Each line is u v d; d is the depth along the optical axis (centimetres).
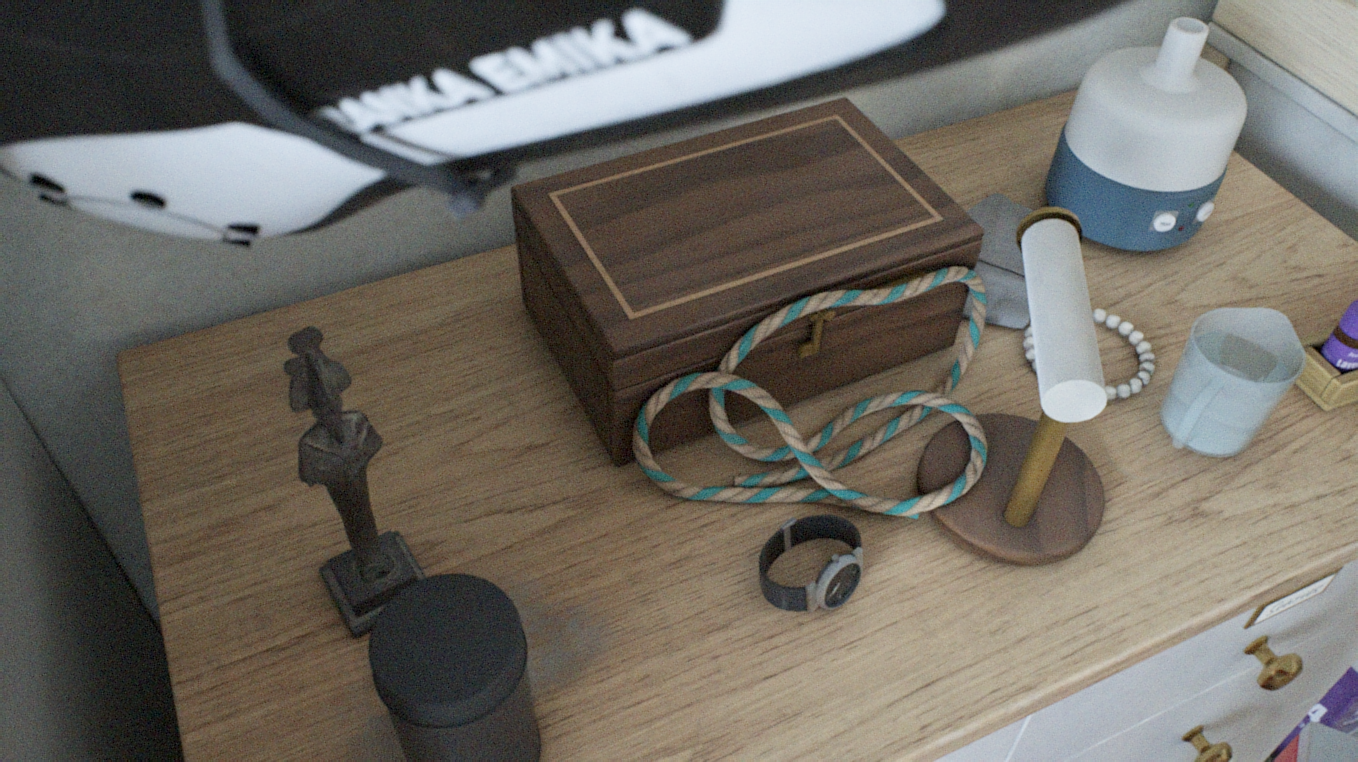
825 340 71.3
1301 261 86.4
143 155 20.8
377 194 22.4
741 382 66.9
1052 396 57.3
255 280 80.9
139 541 93.4
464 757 51.2
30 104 20.0
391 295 81.8
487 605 50.8
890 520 68.8
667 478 68.7
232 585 64.7
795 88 16.1
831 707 60.2
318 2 15.8
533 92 16.9
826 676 61.5
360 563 62.4
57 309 75.6
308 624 63.1
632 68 15.8
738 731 59.2
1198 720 88.2
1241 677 84.5
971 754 67.5
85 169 21.4
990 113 102.9
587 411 73.0
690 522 68.4
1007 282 82.5
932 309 74.4
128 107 19.4
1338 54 92.6
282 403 74.4
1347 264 86.3
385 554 64.1
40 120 20.2
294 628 62.9
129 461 87.2
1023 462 63.6
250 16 16.9
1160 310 82.3
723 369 67.3
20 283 73.2
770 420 74.2
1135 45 105.3
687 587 65.2
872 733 59.3
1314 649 88.9
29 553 68.6
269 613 63.5
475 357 77.6
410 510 68.6
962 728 59.6
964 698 60.7
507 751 52.9
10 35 19.2
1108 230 84.8
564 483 70.3
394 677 48.3
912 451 72.6
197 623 63.0
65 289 74.9
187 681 60.5
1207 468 72.1
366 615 62.9
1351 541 68.4
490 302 81.5
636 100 17.0
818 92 16.0
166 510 68.2
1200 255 86.7
